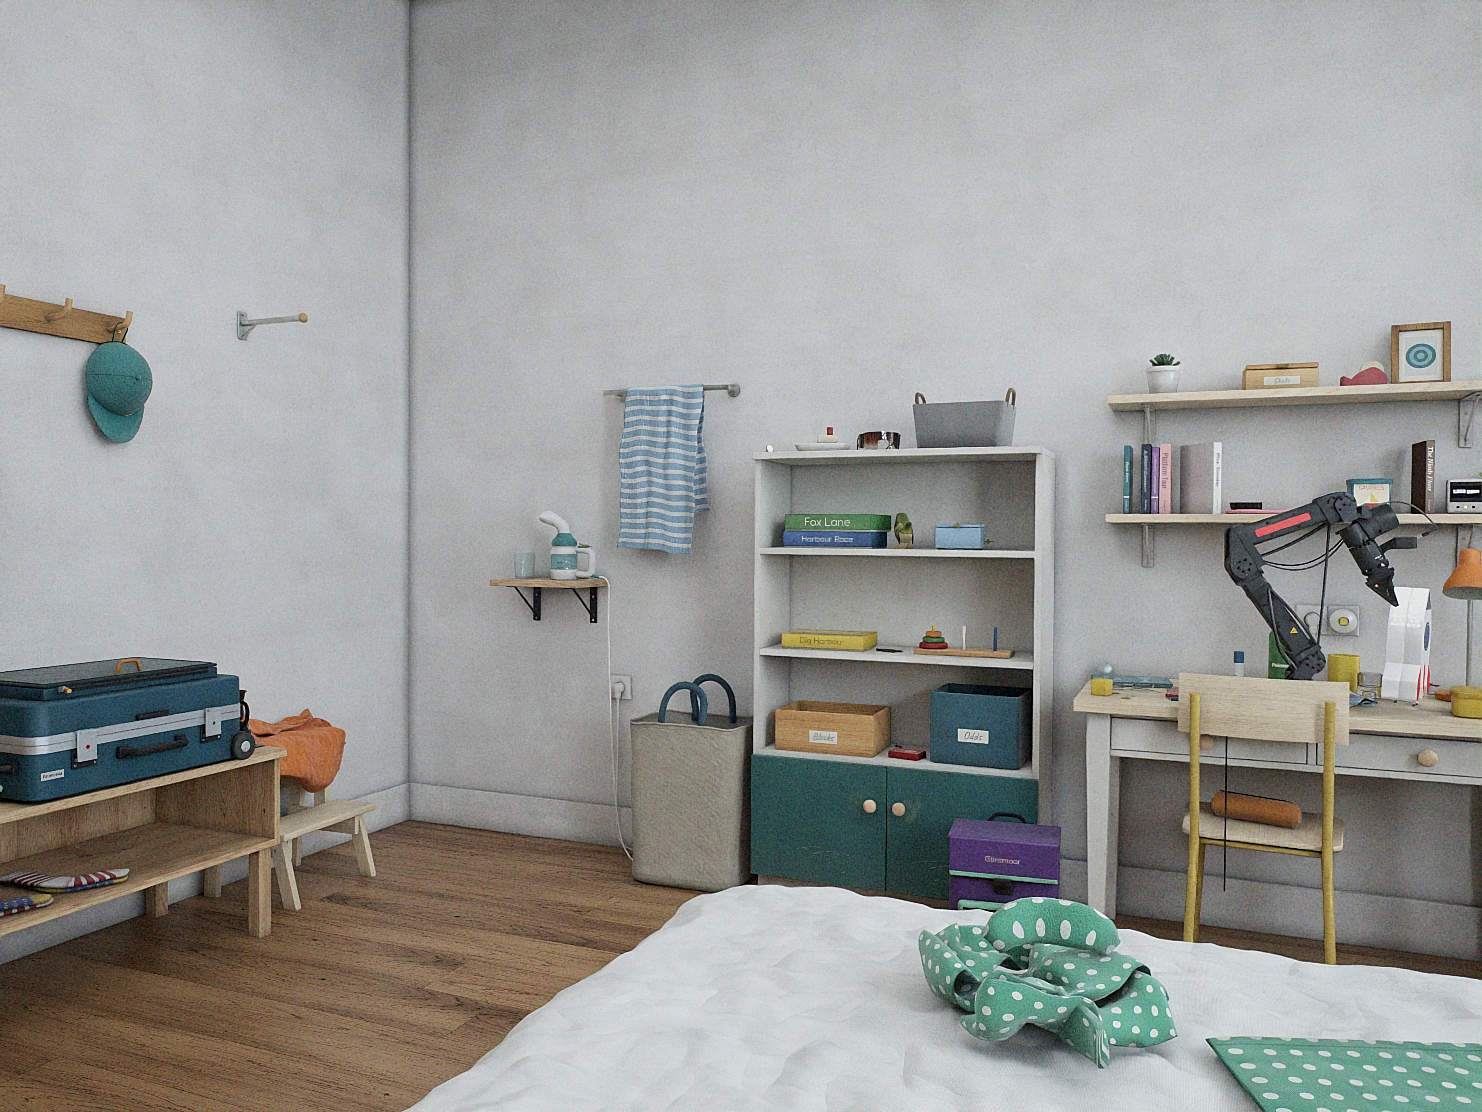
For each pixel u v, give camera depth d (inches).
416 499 161.95
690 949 50.79
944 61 131.04
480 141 156.76
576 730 151.91
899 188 133.35
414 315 161.65
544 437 153.28
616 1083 38.74
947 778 119.57
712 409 143.32
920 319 132.56
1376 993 46.45
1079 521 125.76
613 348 148.87
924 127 132.07
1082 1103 37.75
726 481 142.69
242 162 133.79
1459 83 110.97
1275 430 117.84
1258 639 118.75
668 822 131.97
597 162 149.45
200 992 101.31
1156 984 41.62
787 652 127.39
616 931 117.54
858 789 123.48
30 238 109.81
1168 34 121.43
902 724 132.71
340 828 136.15
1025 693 121.56
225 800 118.35
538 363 153.50
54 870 104.44
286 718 137.33
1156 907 122.44
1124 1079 38.96
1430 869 112.85
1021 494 126.92
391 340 158.67
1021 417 128.11
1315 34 115.88
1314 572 116.58
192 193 127.26
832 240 136.71
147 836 116.23
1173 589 121.99
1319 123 115.85
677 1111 37.12
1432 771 95.95
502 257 155.58
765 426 140.49
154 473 123.12
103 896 97.70
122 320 118.55
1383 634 114.19
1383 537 114.08
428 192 160.38
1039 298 127.15
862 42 134.89
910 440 133.23
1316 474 116.39
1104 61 124.06
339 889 130.71
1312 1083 37.70
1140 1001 41.17
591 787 151.10
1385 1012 44.64
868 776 123.01
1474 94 110.49
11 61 107.84
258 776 116.47
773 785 127.43
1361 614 114.95
